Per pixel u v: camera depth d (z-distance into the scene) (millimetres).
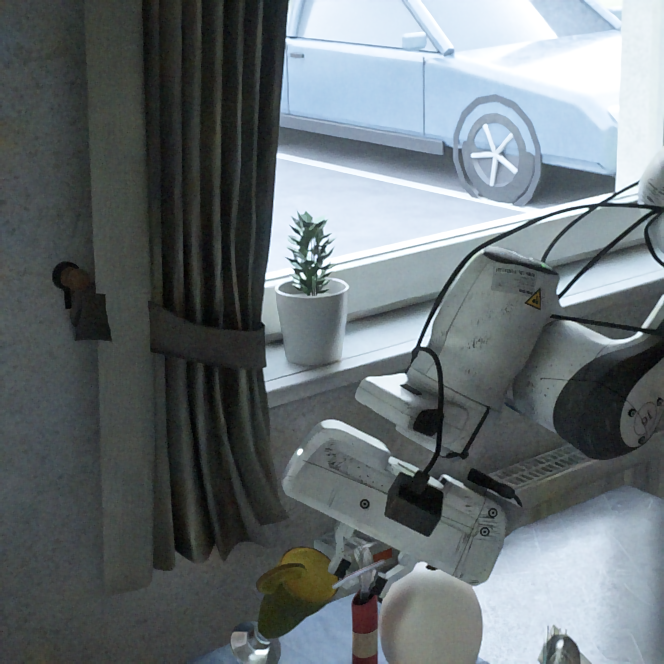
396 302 2527
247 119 1950
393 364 2305
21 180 1878
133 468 1983
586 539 2175
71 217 1935
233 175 1953
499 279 1261
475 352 1261
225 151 1960
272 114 1962
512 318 1259
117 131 1849
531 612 1970
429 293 2571
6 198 1870
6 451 1950
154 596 2159
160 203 1909
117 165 1864
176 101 1881
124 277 1913
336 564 1303
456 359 1266
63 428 1998
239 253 2010
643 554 2124
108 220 1890
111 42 1814
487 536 1298
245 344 2001
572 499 2564
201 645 2236
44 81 1868
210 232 1975
